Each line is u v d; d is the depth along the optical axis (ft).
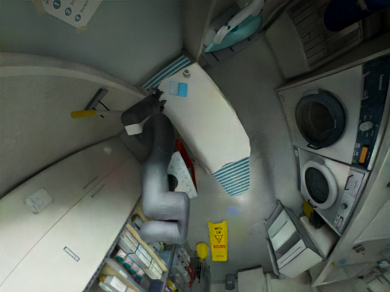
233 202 4.224
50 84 0.742
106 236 3.048
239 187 1.858
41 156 2.027
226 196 4.284
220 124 1.353
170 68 1.035
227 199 4.331
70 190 2.781
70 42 0.334
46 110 1.088
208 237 6.145
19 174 1.899
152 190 1.129
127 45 0.533
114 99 1.841
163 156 1.042
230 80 1.284
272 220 2.994
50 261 2.157
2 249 1.715
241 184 1.793
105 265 3.254
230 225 4.943
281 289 3.014
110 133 3.948
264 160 2.303
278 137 1.363
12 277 1.699
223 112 1.163
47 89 0.785
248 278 5.040
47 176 2.518
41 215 2.266
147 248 4.301
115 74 1.054
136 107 1.026
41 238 2.226
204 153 1.900
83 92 1.180
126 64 0.896
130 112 1.020
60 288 2.121
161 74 1.200
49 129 1.497
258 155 2.388
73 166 2.997
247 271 5.375
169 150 1.009
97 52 0.550
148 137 1.160
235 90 1.438
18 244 1.898
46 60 0.356
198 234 6.398
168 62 1.037
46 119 1.246
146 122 1.049
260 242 4.209
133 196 4.120
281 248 2.167
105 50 0.550
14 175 1.783
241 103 1.632
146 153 5.003
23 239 1.970
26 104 0.793
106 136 3.967
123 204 3.711
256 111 1.436
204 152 1.888
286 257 1.754
